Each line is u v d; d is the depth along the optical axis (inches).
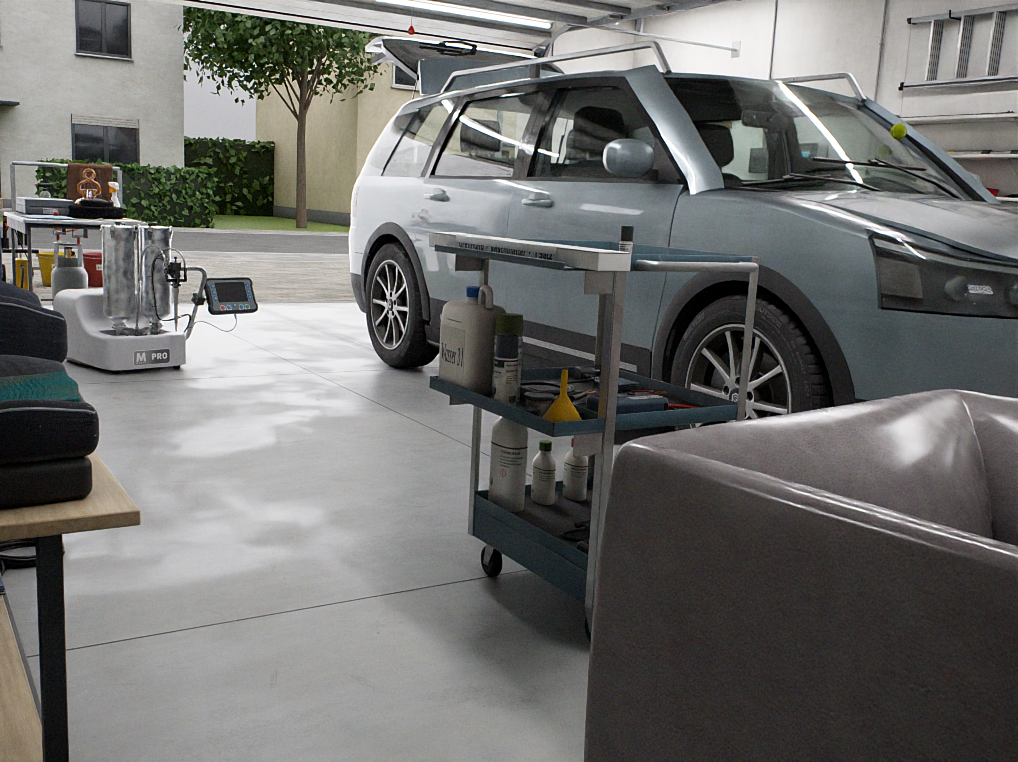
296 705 75.03
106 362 196.09
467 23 321.50
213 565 101.63
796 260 121.62
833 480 42.76
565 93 175.76
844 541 32.25
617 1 293.06
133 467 134.63
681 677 37.64
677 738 38.03
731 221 130.64
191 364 212.83
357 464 141.97
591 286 78.80
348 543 110.03
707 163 139.41
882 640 31.27
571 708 76.76
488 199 181.83
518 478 98.52
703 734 37.01
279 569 101.50
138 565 100.58
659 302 143.37
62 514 52.12
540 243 84.44
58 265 270.06
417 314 209.34
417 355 215.35
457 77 233.23
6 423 51.24
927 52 271.36
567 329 163.68
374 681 79.34
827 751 33.00
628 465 39.42
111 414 164.08
